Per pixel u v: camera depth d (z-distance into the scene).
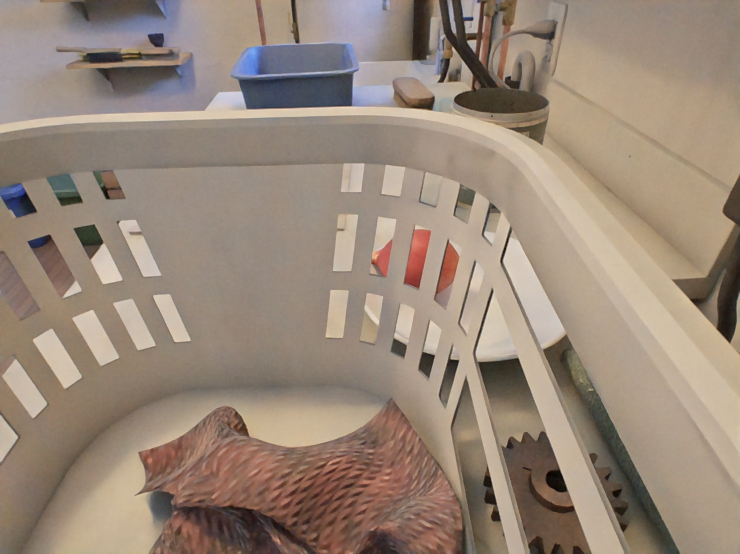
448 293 0.480
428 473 0.301
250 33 2.288
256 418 0.369
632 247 0.157
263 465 0.279
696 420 0.107
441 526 0.245
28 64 2.312
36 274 0.309
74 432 0.342
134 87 2.408
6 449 0.354
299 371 0.387
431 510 0.252
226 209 0.318
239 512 0.270
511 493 0.205
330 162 0.302
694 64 0.526
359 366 0.378
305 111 0.290
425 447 0.313
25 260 0.303
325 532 0.281
